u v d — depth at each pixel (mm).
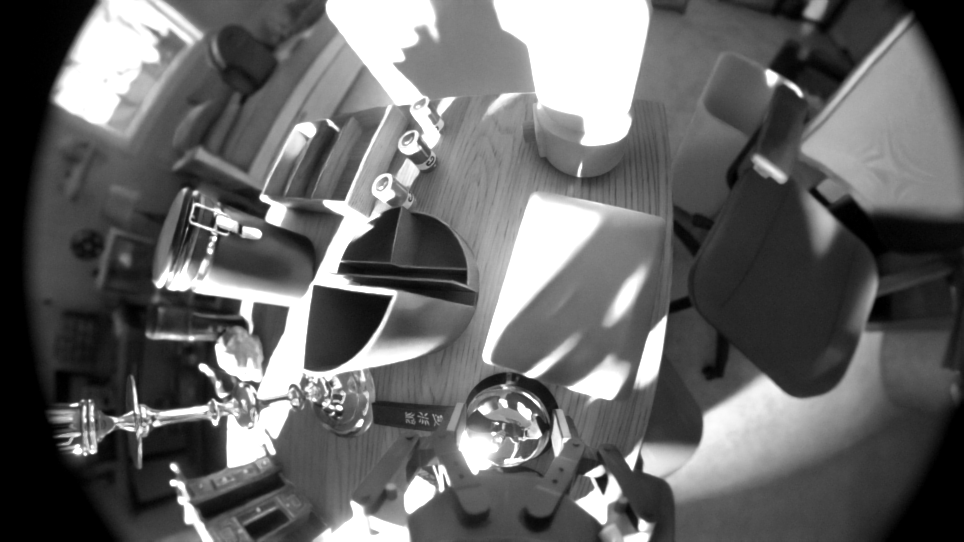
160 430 881
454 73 535
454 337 214
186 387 1039
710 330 773
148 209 956
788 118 239
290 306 292
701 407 712
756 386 666
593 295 145
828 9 720
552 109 170
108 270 598
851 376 520
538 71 146
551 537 67
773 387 642
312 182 331
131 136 753
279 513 177
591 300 144
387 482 88
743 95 575
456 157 279
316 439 235
